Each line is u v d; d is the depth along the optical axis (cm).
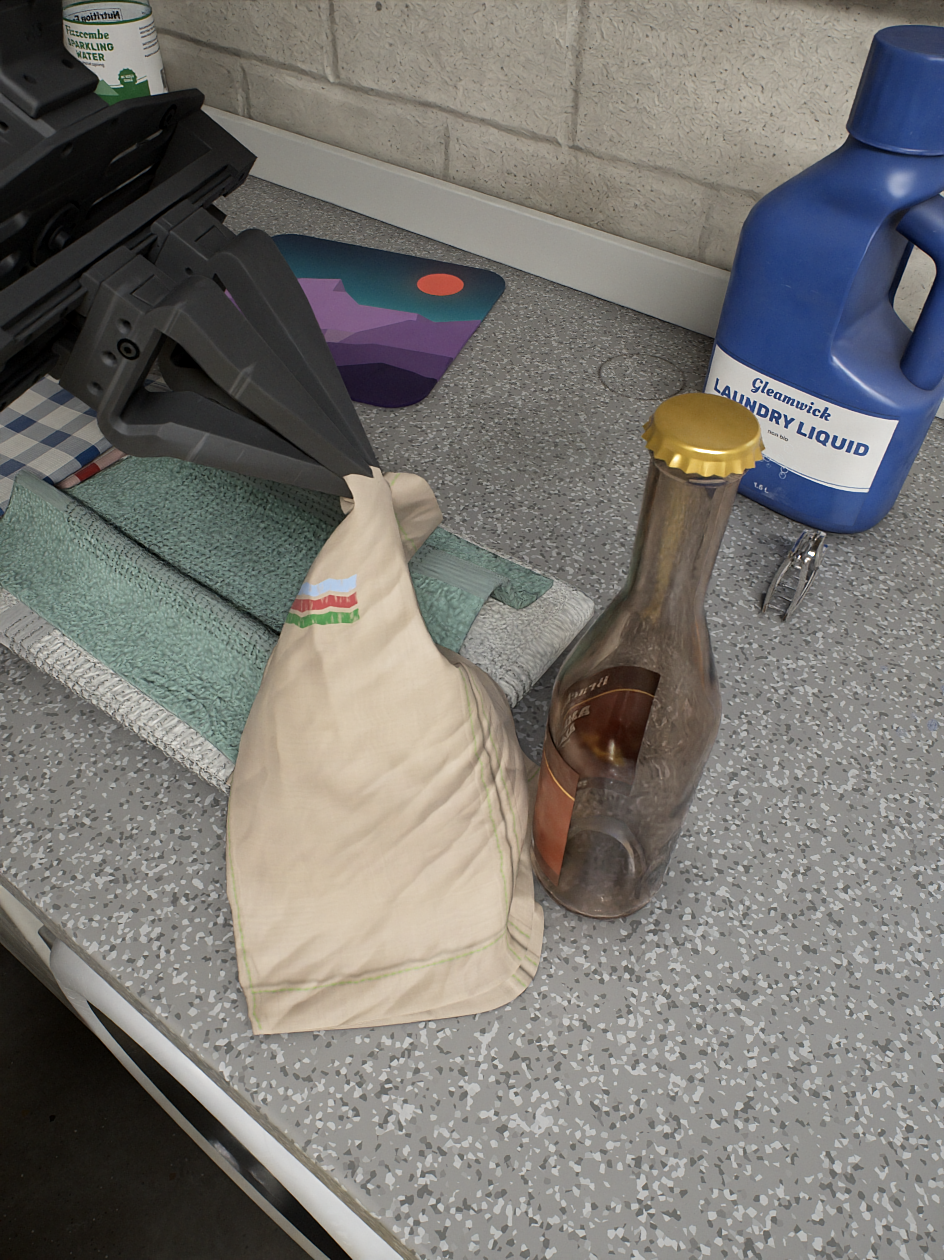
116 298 22.5
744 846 40.9
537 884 39.4
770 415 53.5
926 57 40.0
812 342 49.3
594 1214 31.0
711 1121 33.1
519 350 70.5
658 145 67.8
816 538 49.1
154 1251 104.3
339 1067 34.0
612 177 71.4
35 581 47.3
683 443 22.7
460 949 36.2
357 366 67.6
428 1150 32.2
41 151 21.0
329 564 28.6
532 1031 35.1
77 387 24.7
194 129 28.2
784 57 59.4
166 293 23.5
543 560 53.8
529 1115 33.0
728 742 44.9
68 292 22.0
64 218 24.4
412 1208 30.9
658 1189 31.5
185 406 26.0
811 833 41.5
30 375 23.2
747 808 42.3
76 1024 121.4
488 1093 33.5
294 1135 32.4
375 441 61.6
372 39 77.1
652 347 71.4
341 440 26.6
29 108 21.1
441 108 77.0
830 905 39.0
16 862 39.4
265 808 34.8
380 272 78.3
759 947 37.7
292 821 34.4
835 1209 31.2
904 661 49.0
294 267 78.5
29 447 57.9
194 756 41.3
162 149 28.2
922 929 38.4
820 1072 34.3
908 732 45.7
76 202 24.8
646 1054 34.6
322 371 26.7
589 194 73.4
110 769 42.8
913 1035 35.4
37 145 21.0
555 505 57.4
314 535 49.5
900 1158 32.4
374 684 30.3
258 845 35.9
